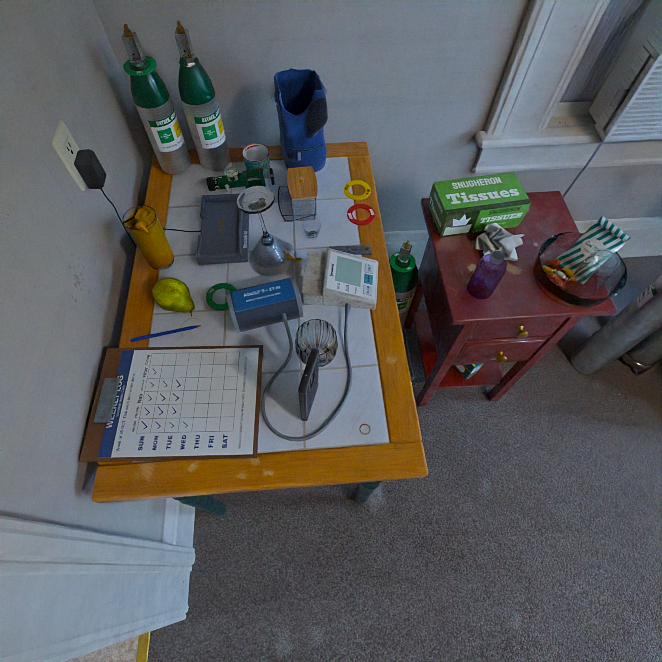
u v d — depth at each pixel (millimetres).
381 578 1337
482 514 1428
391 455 783
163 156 1086
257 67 1122
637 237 1838
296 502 1445
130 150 1129
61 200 789
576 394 1636
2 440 602
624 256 1952
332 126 1288
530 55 1120
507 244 1052
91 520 820
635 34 1149
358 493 1257
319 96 969
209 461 777
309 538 1391
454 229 1114
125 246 1058
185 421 809
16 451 628
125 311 933
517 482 1478
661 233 1827
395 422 813
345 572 1345
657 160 1469
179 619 1229
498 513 1430
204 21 1020
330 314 930
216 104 1013
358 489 1211
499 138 1316
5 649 561
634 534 1400
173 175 1139
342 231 1046
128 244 1077
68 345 781
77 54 883
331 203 1091
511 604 1305
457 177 1497
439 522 1416
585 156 1438
